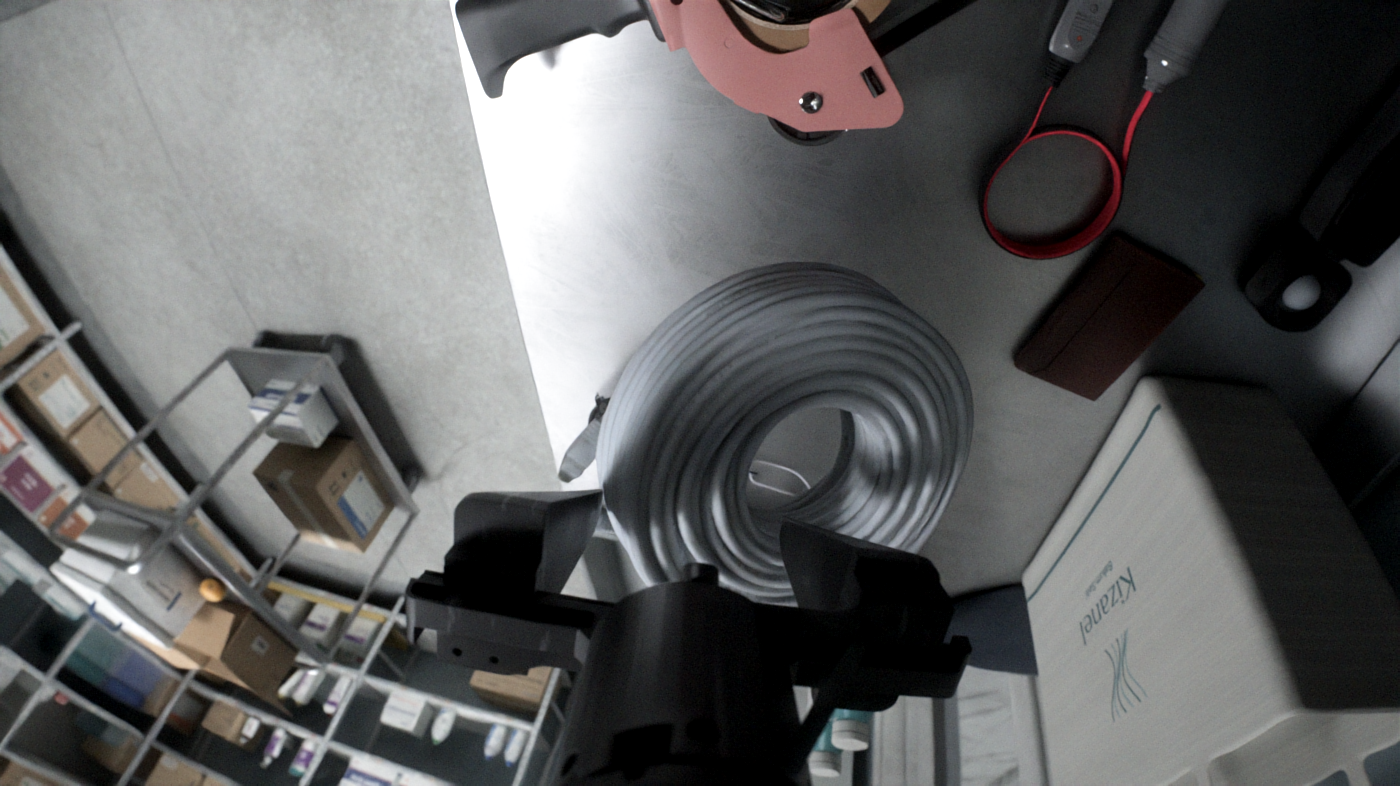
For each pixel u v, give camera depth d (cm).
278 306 181.8
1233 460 30.9
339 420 191.1
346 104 128.6
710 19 23.9
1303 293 27.9
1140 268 31.4
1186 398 35.2
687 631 13.4
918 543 27.8
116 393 253.6
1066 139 29.0
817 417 46.6
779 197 35.1
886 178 32.9
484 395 189.1
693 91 31.9
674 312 23.4
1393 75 21.3
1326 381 33.7
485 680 293.8
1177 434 32.9
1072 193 30.8
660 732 10.7
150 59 127.2
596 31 26.7
